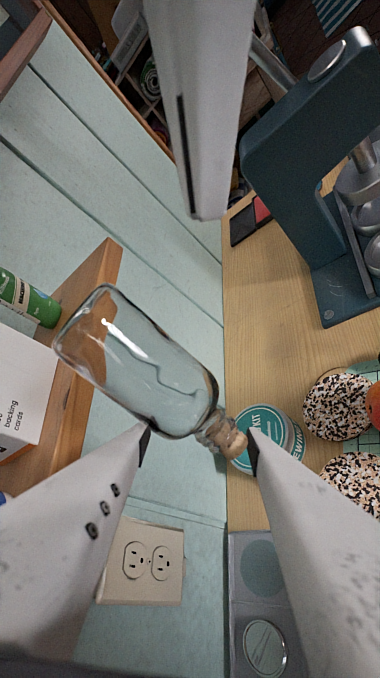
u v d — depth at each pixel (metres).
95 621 0.328
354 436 0.425
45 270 0.421
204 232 0.811
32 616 0.059
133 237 0.585
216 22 0.077
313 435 0.476
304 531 0.087
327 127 0.398
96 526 0.088
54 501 0.094
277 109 0.417
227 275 0.783
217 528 0.504
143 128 0.750
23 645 0.055
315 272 0.575
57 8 3.936
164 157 0.782
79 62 0.638
